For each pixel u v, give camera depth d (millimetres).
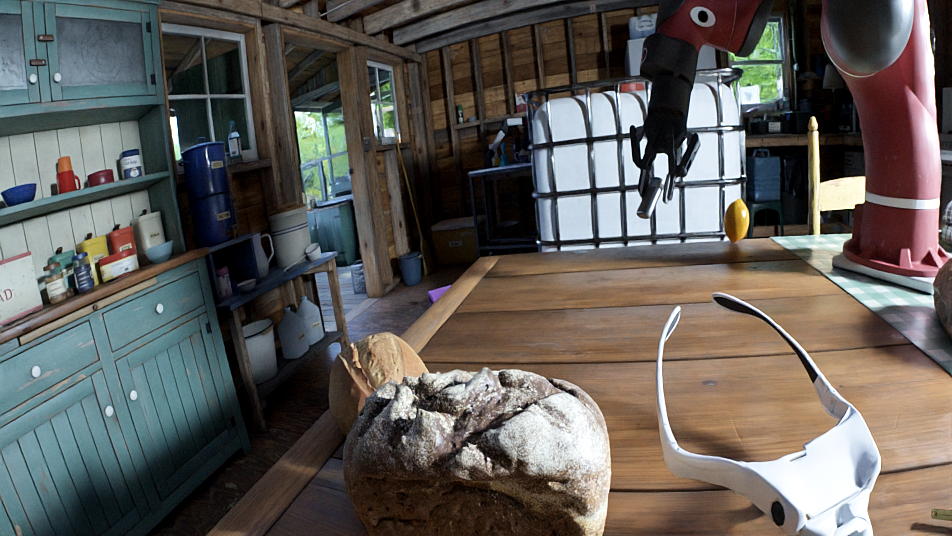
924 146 403
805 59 3434
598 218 2063
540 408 203
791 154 3563
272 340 2159
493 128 4885
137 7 1298
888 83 434
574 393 230
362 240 3850
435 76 4946
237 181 2412
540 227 2271
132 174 1441
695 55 603
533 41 4482
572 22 4290
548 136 2051
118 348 1183
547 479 189
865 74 433
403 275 4133
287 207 2476
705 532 226
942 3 1920
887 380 288
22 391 817
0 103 799
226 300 1891
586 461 188
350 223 5744
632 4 3871
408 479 203
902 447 218
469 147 5037
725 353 413
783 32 3472
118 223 1493
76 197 1139
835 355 351
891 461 213
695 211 1873
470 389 214
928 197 411
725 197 1803
